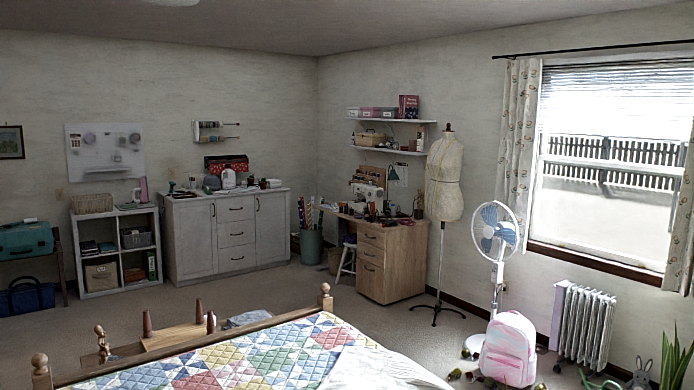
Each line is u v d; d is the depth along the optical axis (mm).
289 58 5296
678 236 2493
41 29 3684
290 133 5466
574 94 2973
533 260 3385
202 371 1929
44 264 4083
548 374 2980
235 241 4621
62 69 3932
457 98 3833
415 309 3978
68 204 4133
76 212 3999
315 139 5699
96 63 4091
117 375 1874
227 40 4305
